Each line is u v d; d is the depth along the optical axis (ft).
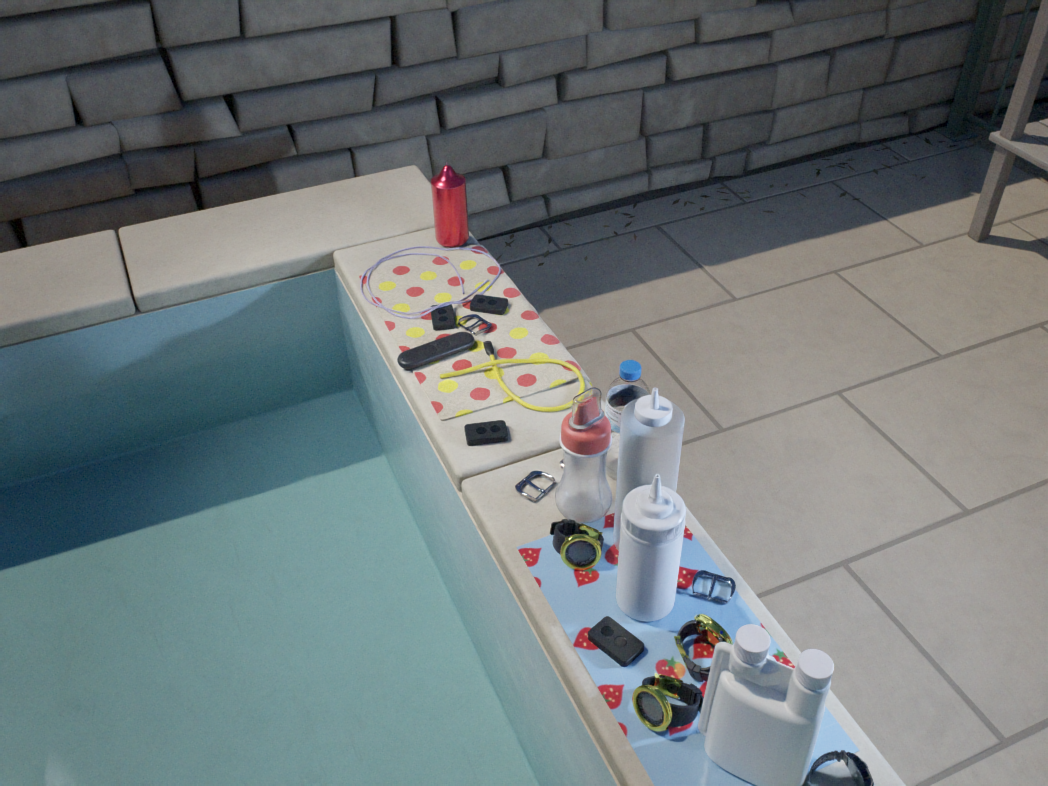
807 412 7.134
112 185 7.368
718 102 9.230
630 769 3.223
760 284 8.408
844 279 8.461
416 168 6.489
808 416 7.100
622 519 3.443
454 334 4.976
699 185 9.845
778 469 6.690
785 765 3.032
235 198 7.835
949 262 8.629
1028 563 6.031
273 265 5.637
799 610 5.785
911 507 6.402
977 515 6.340
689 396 7.303
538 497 4.153
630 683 3.467
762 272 8.549
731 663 2.935
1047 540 6.168
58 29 6.629
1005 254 8.711
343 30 7.434
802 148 10.018
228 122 7.447
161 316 5.533
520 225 9.134
